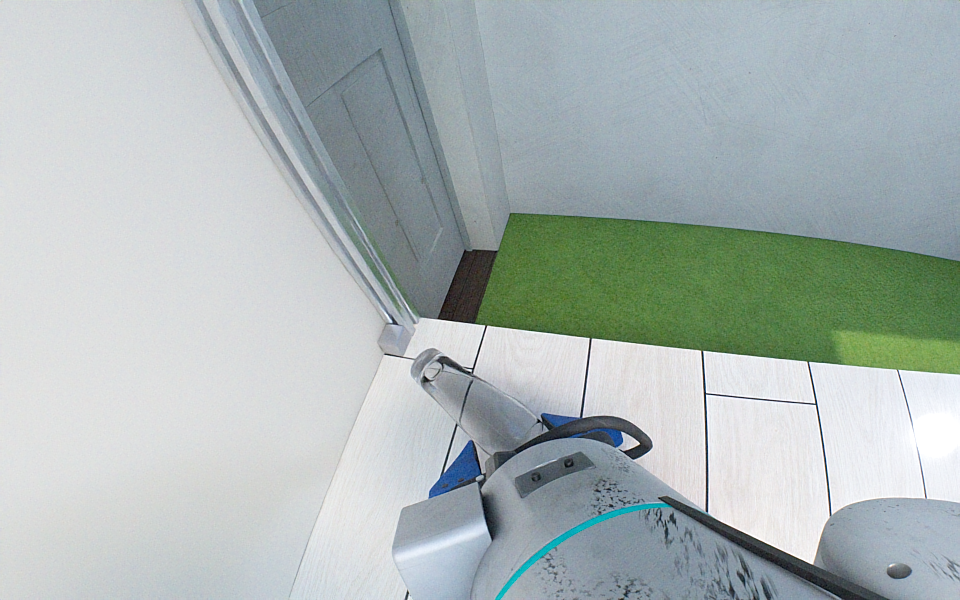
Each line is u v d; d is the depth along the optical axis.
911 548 0.063
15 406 0.095
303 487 0.310
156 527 0.167
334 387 0.351
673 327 1.204
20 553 0.080
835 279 1.220
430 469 0.350
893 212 1.127
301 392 0.306
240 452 0.241
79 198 0.124
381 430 0.380
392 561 0.300
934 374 0.314
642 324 1.227
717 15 0.836
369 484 0.346
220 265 0.218
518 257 1.488
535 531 0.101
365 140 0.818
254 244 0.244
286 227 0.272
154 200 0.166
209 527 0.208
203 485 0.207
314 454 0.325
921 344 0.996
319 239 0.312
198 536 0.198
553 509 0.107
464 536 0.113
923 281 1.143
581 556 0.082
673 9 0.858
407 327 0.433
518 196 1.568
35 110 0.090
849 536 0.080
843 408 0.321
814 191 1.186
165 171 0.170
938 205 1.018
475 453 0.286
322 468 0.337
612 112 1.168
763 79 0.939
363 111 0.792
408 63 0.916
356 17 0.689
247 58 0.181
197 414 0.205
